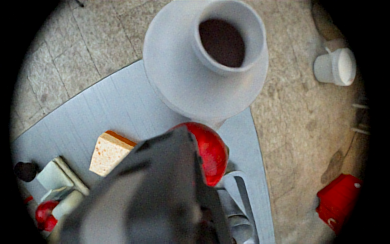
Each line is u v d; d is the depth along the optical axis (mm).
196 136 127
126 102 246
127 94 243
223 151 136
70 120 239
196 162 73
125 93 242
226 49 117
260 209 351
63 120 236
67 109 233
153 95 249
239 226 252
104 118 247
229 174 272
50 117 231
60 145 247
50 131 237
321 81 1065
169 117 262
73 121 240
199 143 124
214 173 128
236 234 244
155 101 252
